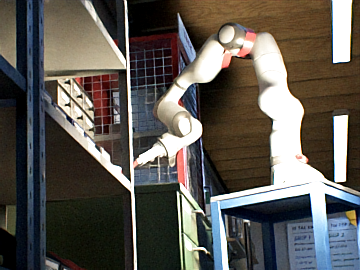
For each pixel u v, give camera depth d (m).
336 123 7.212
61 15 2.407
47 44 2.597
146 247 2.789
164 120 3.475
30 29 1.857
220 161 8.800
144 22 5.329
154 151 3.444
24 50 1.861
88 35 2.548
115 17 4.851
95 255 2.811
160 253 2.776
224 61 3.409
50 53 2.665
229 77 6.434
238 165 8.757
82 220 2.850
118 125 3.929
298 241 9.862
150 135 3.792
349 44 5.563
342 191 3.005
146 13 5.343
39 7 1.938
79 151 2.245
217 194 9.062
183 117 3.432
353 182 9.732
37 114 1.863
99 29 2.511
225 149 8.402
